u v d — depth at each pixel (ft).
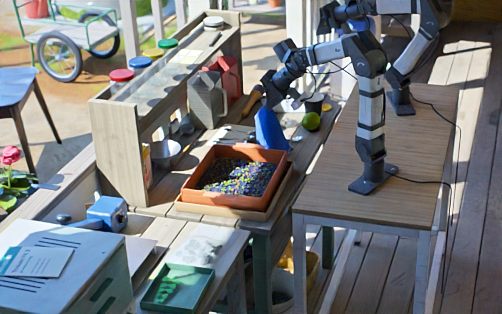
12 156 7.041
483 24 20.018
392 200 7.560
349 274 10.806
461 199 12.540
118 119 7.293
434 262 10.286
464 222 11.932
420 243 7.272
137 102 7.655
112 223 7.142
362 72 7.294
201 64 8.588
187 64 8.528
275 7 19.858
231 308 7.598
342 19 9.410
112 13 20.002
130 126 7.292
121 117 7.272
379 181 7.806
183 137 9.058
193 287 6.573
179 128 8.774
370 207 7.451
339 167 8.143
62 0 20.181
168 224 7.450
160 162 8.309
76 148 14.169
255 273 7.718
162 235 7.287
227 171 8.140
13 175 7.203
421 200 7.556
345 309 10.197
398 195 7.641
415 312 7.662
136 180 7.573
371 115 7.516
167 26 20.067
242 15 20.629
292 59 7.884
